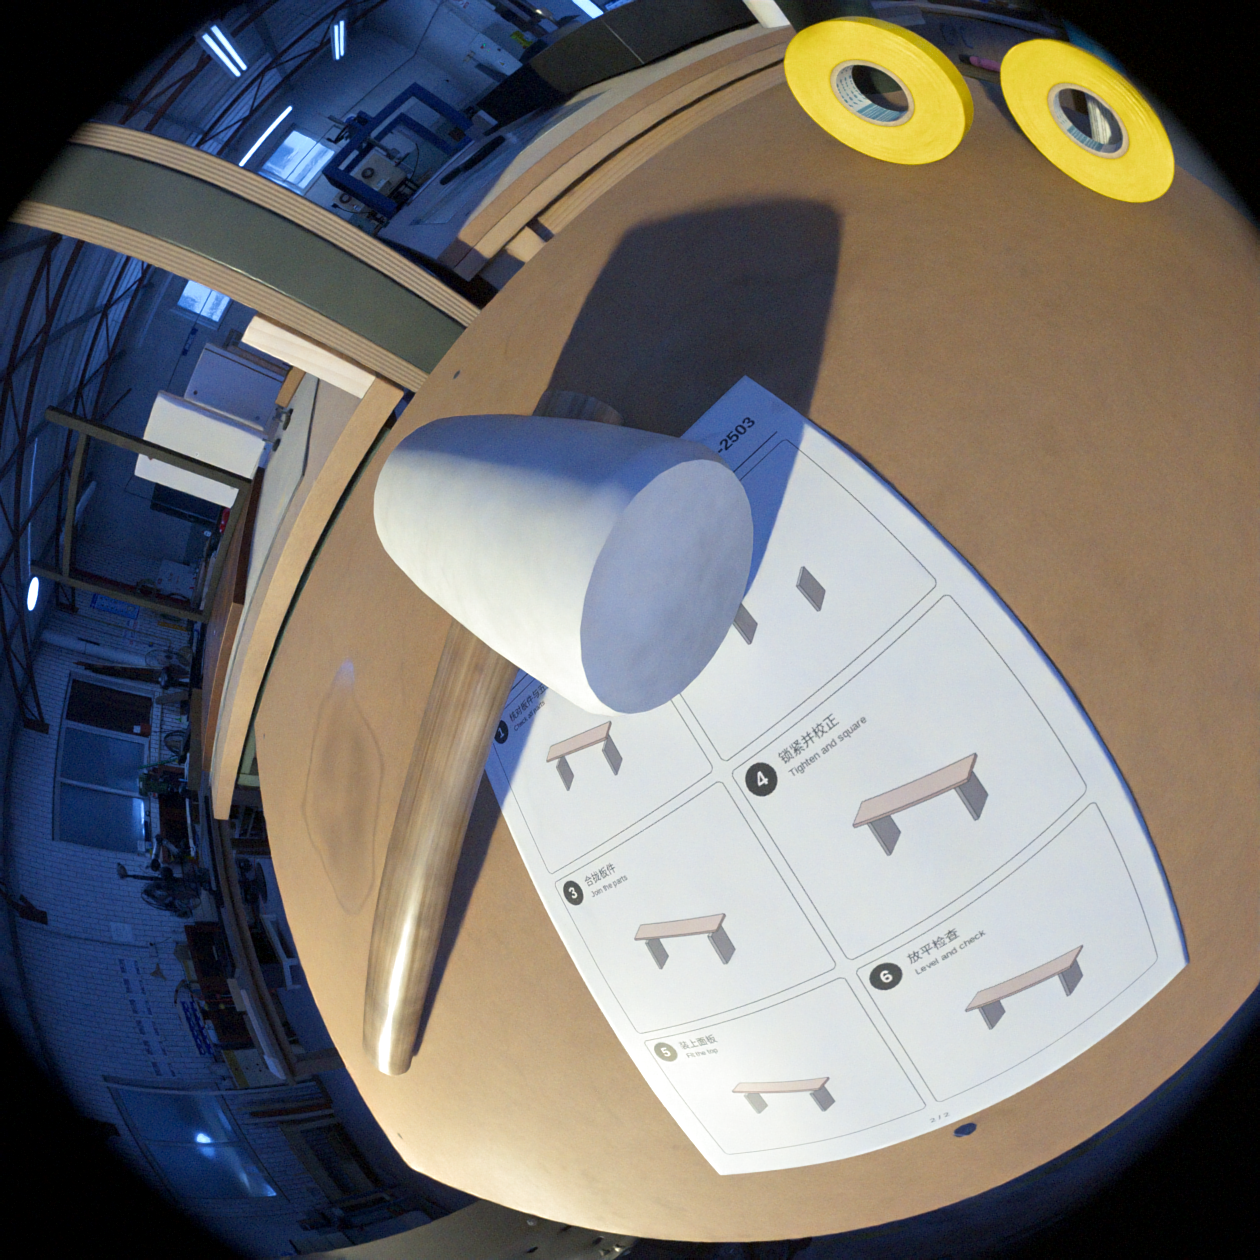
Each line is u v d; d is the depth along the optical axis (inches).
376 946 4.90
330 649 10.15
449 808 4.49
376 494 4.68
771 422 4.55
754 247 5.21
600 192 11.00
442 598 3.91
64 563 14.36
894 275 3.91
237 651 17.19
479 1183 4.20
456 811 4.55
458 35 54.12
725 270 5.41
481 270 11.28
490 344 8.79
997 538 3.08
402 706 7.44
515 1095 4.43
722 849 3.93
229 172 3.37
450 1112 5.08
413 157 126.81
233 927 34.52
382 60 62.88
